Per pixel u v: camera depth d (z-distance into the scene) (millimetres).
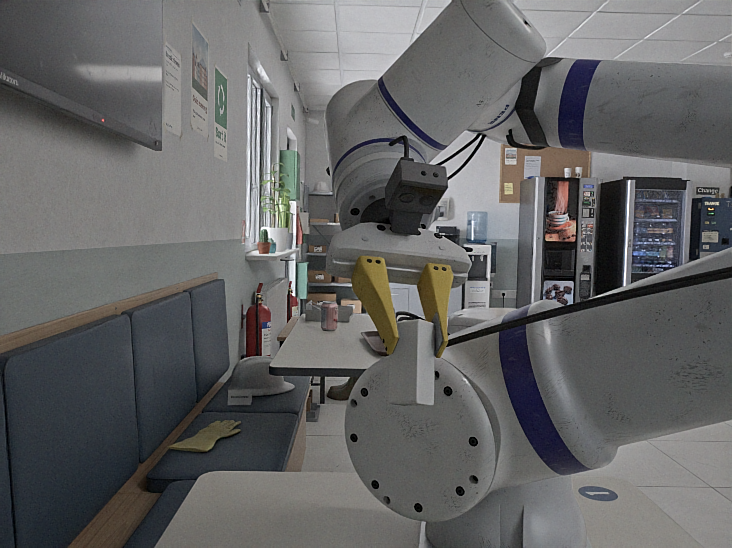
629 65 661
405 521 878
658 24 4703
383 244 549
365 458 610
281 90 5548
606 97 655
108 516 1619
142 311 1846
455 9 592
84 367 1431
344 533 839
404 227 558
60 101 1232
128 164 1839
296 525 859
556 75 686
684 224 7534
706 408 491
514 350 553
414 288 7949
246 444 2038
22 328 1266
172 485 1702
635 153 675
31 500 1176
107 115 1464
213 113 2922
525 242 8008
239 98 3564
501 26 569
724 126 603
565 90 677
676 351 485
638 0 4235
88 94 1358
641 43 5172
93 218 1600
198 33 2612
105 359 1551
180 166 2387
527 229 7928
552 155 8390
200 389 2452
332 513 898
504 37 573
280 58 5418
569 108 677
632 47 5286
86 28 1341
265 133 5305
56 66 1211
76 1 1291
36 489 1195
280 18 4746
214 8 2900
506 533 736
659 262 7777
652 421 512
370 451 607
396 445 591
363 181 587
